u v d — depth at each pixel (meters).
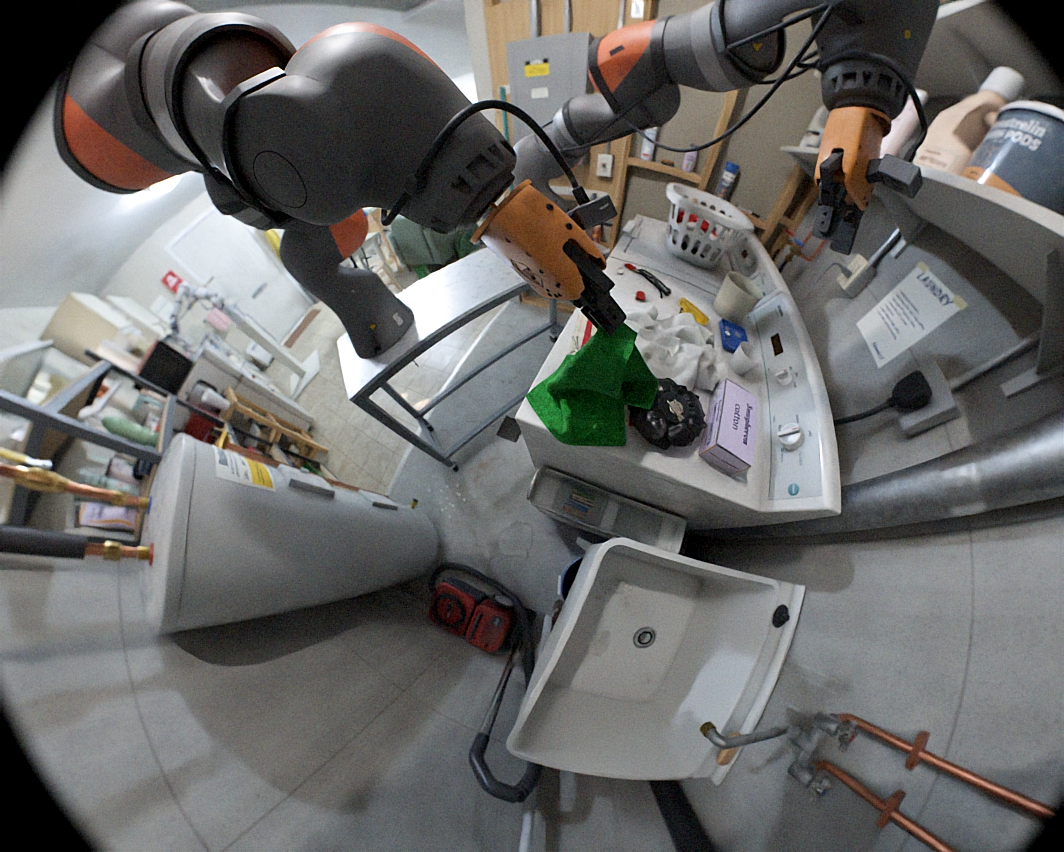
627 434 0.416
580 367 0.307
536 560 1.158
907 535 0.130
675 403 0.386
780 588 0.348
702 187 0.606
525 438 0.513
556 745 0.273
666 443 0.389
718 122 0.316
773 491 0.347
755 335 0.531
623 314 0.236
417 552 0.940
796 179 0.335
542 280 0.181
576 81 0.284
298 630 0.344
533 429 0.441
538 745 0.264
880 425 0.240
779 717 0.174
